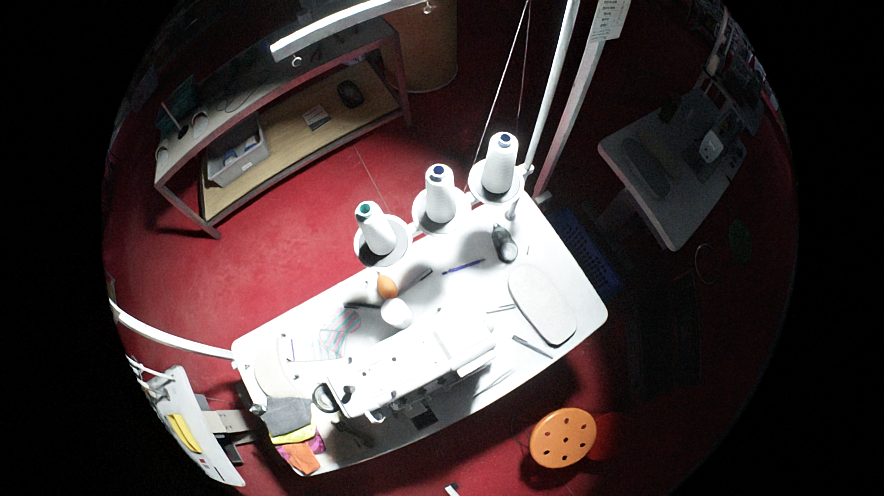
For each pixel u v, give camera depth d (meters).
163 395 0.737
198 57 3.004
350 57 1.443
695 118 1.323
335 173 2.060
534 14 2.845
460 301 0.987
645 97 2.380
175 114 1.318
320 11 1.636
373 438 0.810
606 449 1.119
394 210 1.949
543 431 1.057
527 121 2.213
